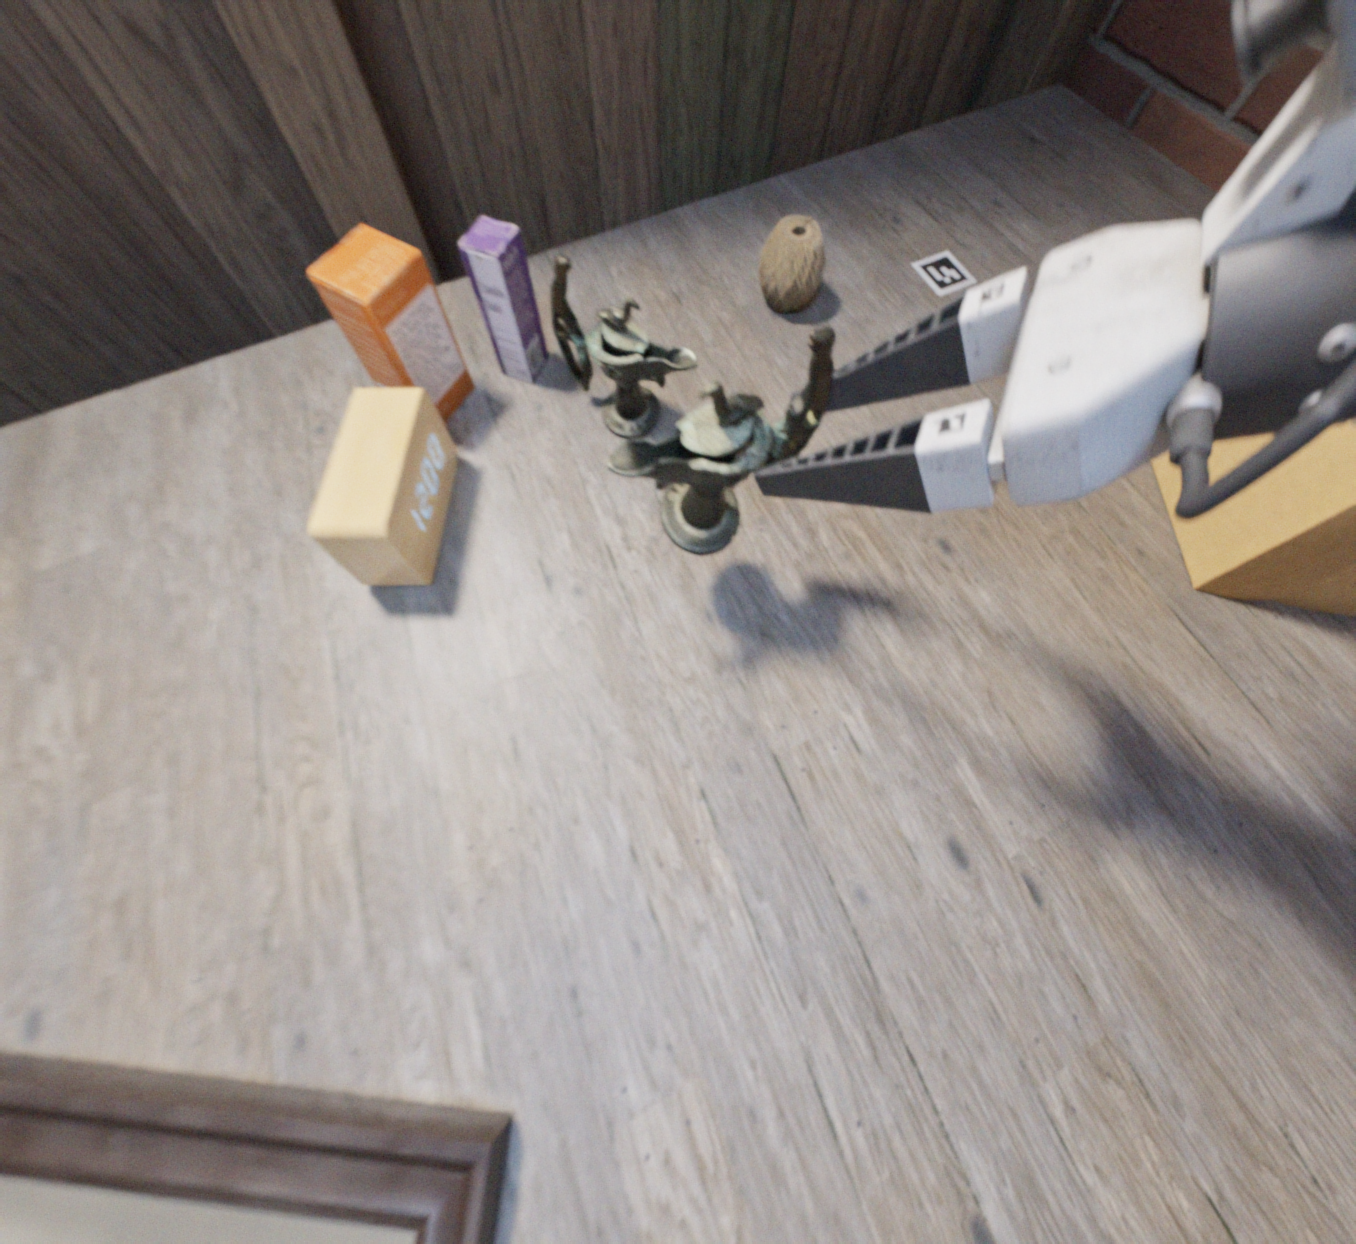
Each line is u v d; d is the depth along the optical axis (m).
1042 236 0.541
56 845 0.307
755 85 0.638
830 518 0.398
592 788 0.317
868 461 0.197
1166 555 0.382
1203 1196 0.241
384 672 0.349
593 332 0.381
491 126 0.555
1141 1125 0.251
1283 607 0.364
